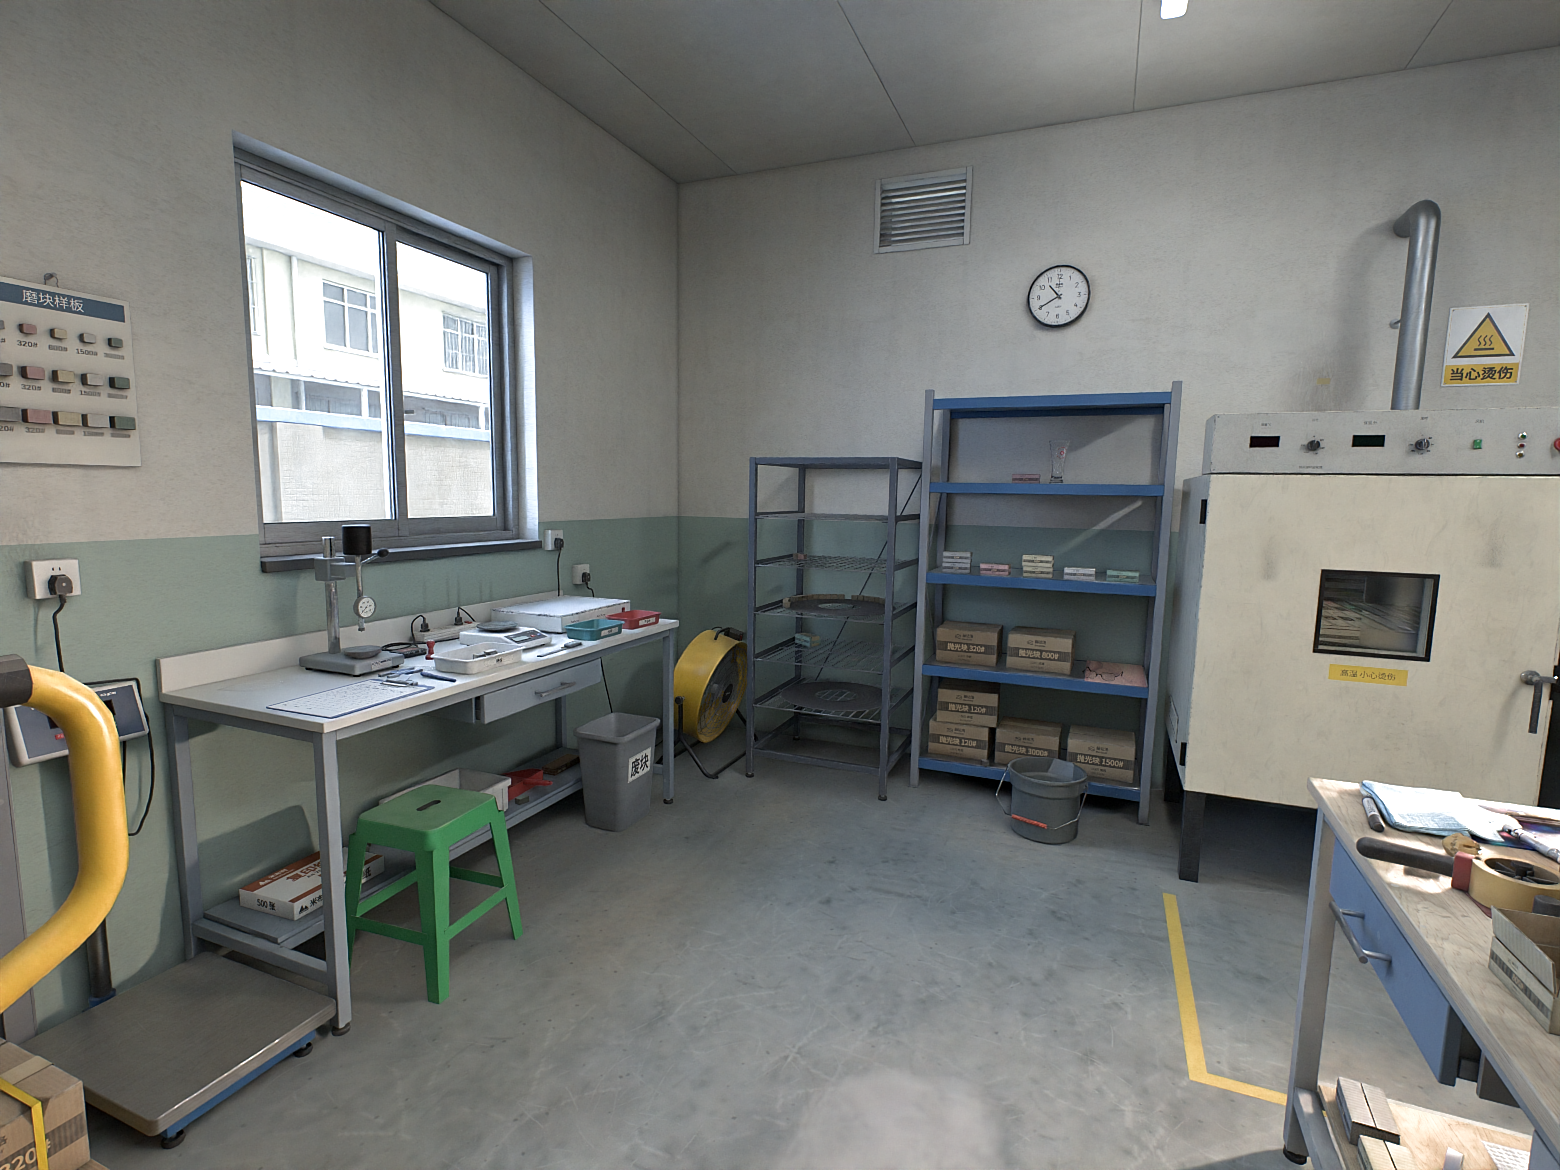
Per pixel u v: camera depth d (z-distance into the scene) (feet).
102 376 5.999
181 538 6.710
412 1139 5.250
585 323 11.624
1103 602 11.787
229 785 7.219
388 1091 5.662
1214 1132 5.421
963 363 12.207
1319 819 4.964
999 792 11.561
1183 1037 6.369
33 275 5.685
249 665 7.248
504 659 7.780
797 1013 6.585
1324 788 4.849
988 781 11.998
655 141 12.103
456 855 8.366
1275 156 10.360
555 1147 5.206
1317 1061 5.060
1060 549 11.945
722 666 12.341
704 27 9.101
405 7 8.427
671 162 12.869
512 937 7.625
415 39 8.570
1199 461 11.089
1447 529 7.445
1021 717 12.448
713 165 12.959
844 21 8.939
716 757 12.869
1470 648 7.474
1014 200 11.666
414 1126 5.357
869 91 10.487
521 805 9.399
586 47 9.555
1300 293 10.415
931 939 7.713
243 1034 5.714
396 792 8.975
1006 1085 5.821
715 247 13.628
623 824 9.999
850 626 13.411
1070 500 11.814
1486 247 9.627
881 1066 5.992
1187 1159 5.196
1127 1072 5.973
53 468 5.864
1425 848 4.032
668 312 13.752
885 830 10.191
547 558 11.164
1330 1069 6.041
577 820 10.337
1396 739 7.783
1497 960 2.941
